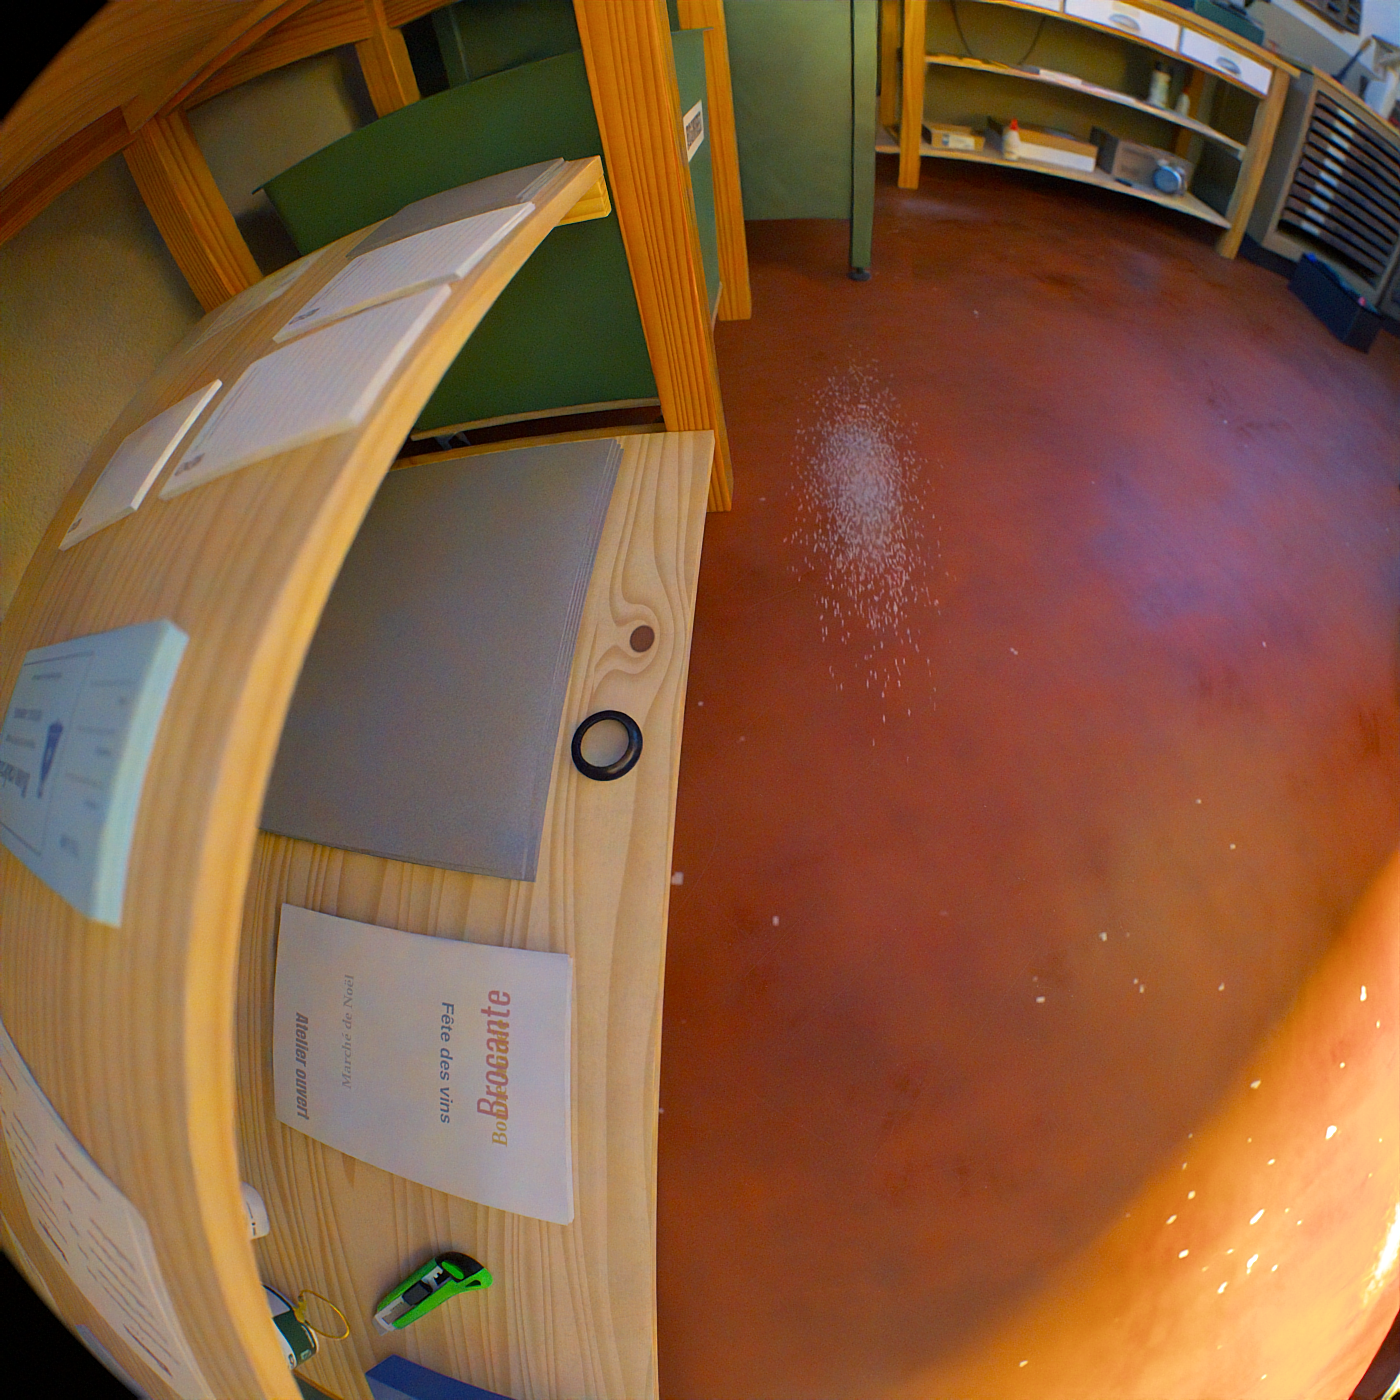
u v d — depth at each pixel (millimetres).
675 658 486
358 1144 299
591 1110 334
